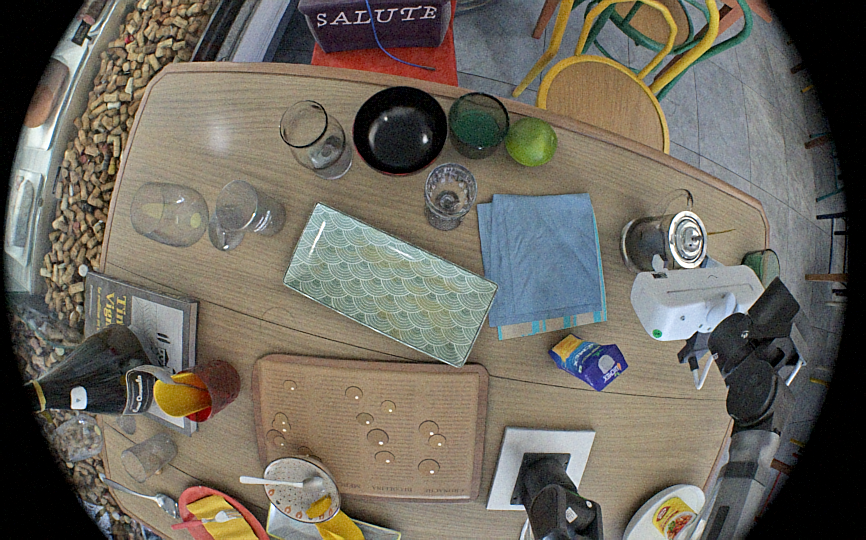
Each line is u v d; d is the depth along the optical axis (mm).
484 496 528
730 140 1331
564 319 538
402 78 559
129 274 543
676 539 411
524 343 539
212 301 542
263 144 553
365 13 705
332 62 858
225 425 532
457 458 520
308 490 490
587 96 860
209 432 531
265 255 545
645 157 554
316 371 526
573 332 540
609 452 530
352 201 548
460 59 1339
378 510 527
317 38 784
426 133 528
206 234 546
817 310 1292
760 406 196
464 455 520
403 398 525
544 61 943
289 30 1348
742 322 280
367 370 526
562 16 734
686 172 551
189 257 545
